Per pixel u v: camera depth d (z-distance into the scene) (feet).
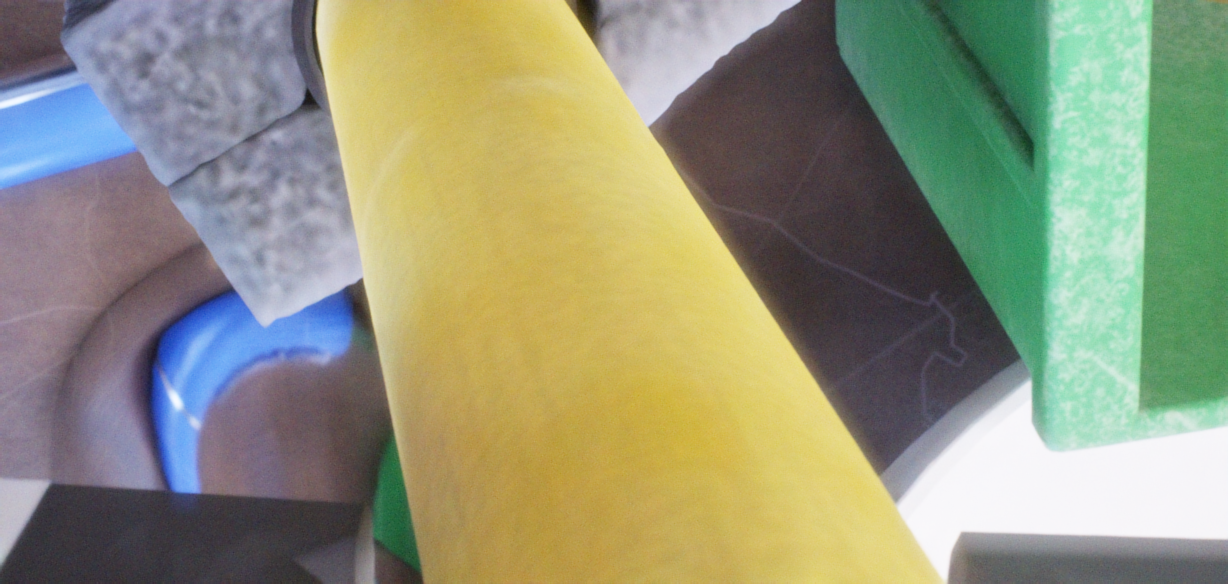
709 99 0.996
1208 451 1.064
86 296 0.987
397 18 0.477
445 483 0.291
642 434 0.265
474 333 0.314
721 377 0.280
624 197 0.349
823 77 1.000
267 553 0.289
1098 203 0.749
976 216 0.848
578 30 0.479
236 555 0.288
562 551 0.249
